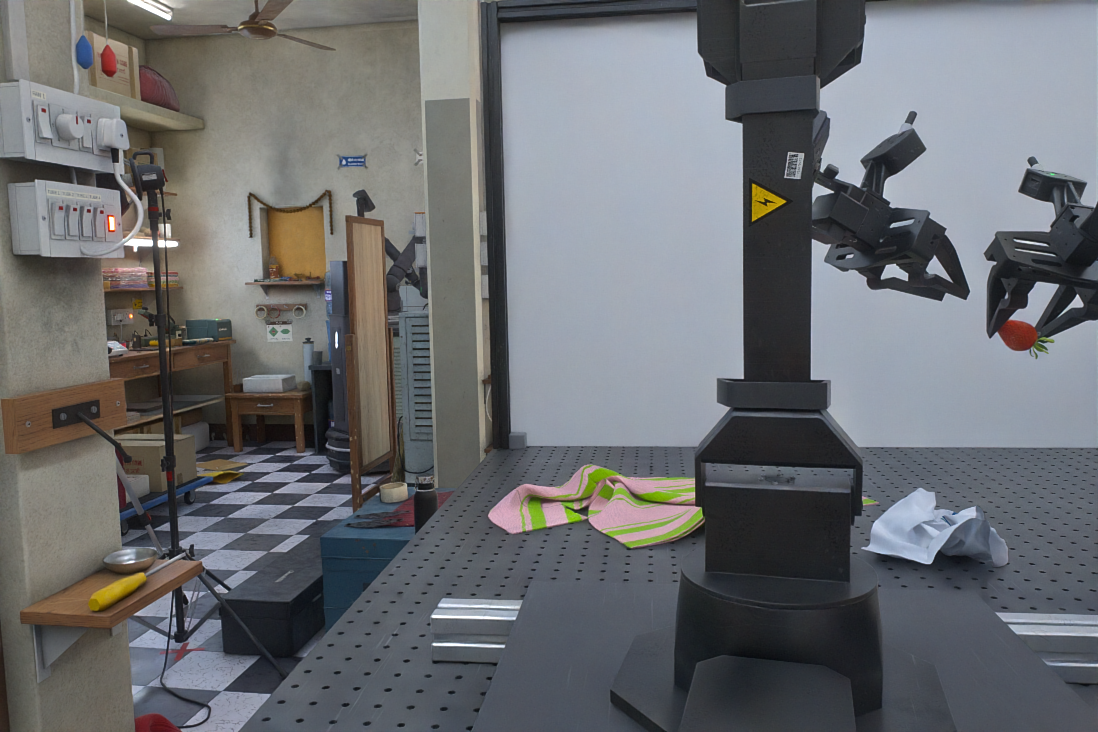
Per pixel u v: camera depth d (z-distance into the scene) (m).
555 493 1.195
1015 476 1.310
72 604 1.127
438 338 3.463
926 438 1.532
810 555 0.536
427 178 3.404
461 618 0.716
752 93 0.505
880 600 0.715
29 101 1.071
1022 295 0.854
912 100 1.479
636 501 1.191
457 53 3.335
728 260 1.543
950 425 1.525
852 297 1.523
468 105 3.348
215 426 6.609
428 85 3.366
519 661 0.617
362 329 4.059
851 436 1.547
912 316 1.514
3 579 1.131
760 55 0.502
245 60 6.275
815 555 0.535
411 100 6.097
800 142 0.504
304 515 4.461
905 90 1.478
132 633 3.008
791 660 0.499
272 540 4.046
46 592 1.157
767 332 0.528
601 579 0.911
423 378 3.777
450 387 3.475
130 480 4.295
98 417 1.226
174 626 3.061
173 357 5.659
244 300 6.465
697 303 1.557
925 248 0.795
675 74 1.522
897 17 1.468
